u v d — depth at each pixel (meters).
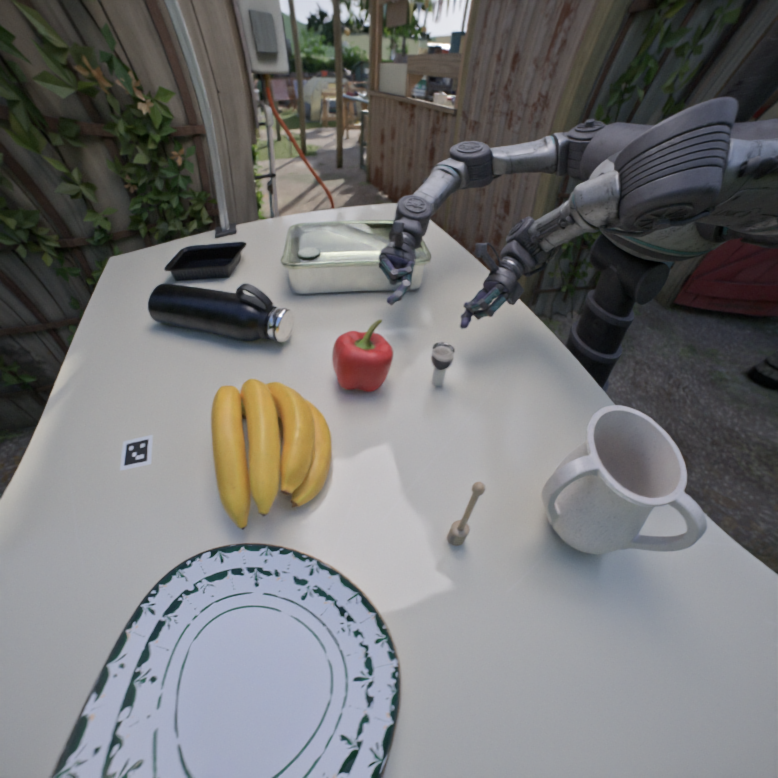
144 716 0.267
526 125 1.443
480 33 1.559
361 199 3.241
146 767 0.252
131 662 0.283
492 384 0.571
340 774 0.246
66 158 0.874
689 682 0.306
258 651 0.311
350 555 0.393
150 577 0.352
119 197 0.964
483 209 1.958
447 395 0.552
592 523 0.335
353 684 0.293
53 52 0.758
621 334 0.702
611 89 1.181
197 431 0.491
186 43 0.626
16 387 1.258
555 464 0.477
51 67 0.757
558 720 0.282
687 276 2.132
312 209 3.042
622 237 0.534
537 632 0.333
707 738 0.286
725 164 0.312
